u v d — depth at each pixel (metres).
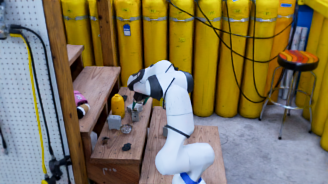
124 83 3.116
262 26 2.748
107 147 1.842
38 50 1.364
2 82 1.450
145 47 2.947
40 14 1.289
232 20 2.720
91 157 1.762
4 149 1.586
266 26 2.745
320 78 2.918
